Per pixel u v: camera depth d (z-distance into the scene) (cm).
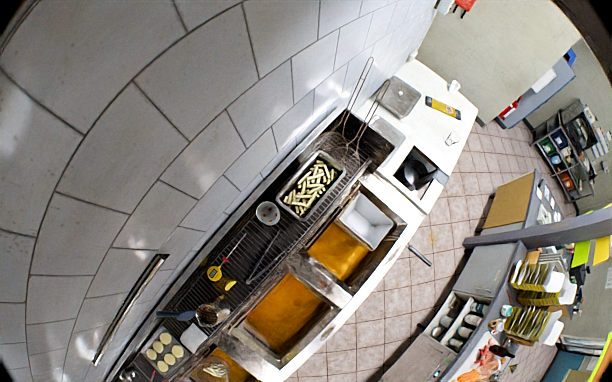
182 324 91.6
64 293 23.0
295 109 67.4
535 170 135.0
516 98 161.2
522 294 100.7
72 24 6.6
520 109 191.2
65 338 23.7
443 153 129.0
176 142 36.0
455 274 195.8
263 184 85.8
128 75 18.7
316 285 111.6
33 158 10.7
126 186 30.8
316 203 104.9
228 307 91.0
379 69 107.0
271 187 98.6
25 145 8.6
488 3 98.3
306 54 48.4
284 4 29.6
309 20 38.2
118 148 24.8
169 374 78.4
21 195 9.9
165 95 26.7
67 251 22.2
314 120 88.1
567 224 68.7
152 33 17.1
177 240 60.3
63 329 23.0
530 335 68.1
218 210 72.6
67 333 24.7
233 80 36.9
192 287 96.9
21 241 10.7
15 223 9.2
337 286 111.5
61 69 9.1
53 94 9.9
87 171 21.1
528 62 112.6
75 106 14.0
